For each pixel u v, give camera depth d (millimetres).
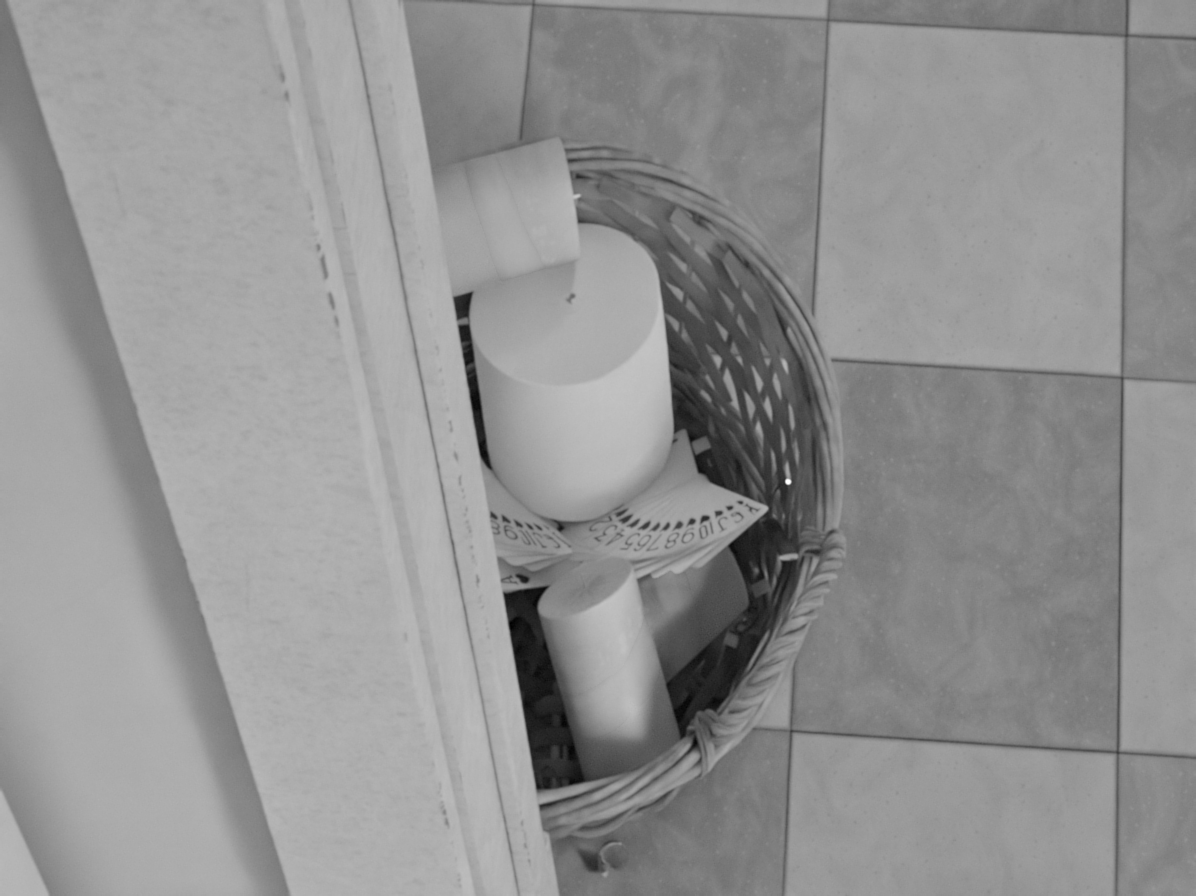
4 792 1626
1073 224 2323
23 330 1291
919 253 2318
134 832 1651
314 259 1200
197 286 1220
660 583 2124
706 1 2404
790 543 2124
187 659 1499
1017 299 2302
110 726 1559
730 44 2389
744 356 2212
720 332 2218
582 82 2381
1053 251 2315
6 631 1492
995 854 2147
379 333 1296
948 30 2388
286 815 1574
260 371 1263
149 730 1559
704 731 2018
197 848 1660
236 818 1628
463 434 1465
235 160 1155
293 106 1133
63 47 1112
